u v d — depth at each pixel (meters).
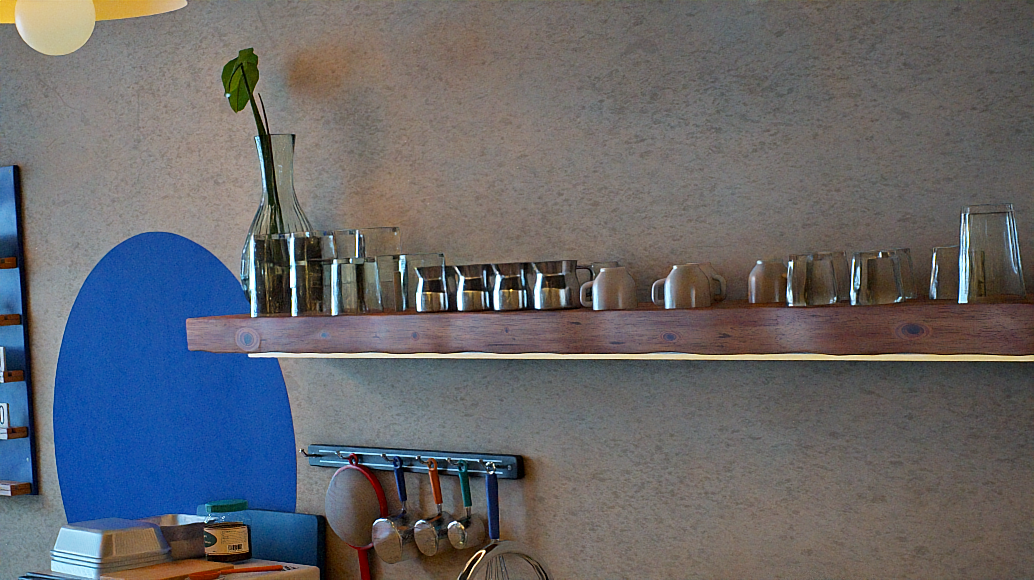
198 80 3.870
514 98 3.250
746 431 2.942
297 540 3.692
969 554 2.679
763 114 2.886
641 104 3.053
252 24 3.737
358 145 3.538
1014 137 2.593
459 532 3.331
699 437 3.008
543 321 2.881
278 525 3.735
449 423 3.408
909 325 2.439
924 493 2.725
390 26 3.458
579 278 3.168
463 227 3.355
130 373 4.097
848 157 2.783
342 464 3.596
